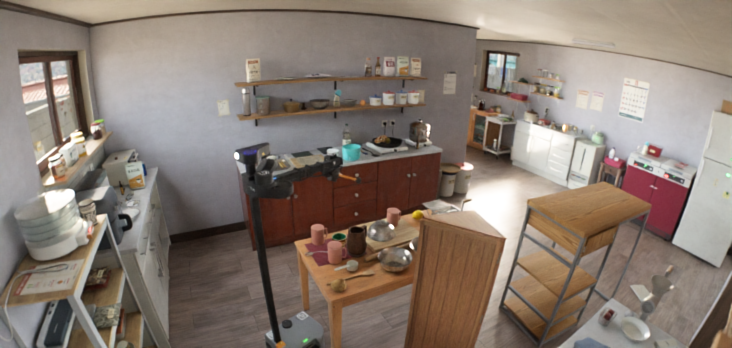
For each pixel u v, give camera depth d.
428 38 3.750
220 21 2.659
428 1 2.292
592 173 4.458
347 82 3.483
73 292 0.884
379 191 3.522
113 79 2.364
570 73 4.786
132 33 2.311
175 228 3.117
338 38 3.255
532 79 5.513
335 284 1.750
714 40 1.279
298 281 2.754
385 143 3.637
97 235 1.253
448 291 1.705
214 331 2.139
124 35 2.281
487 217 3.904
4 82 0.934
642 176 3.446
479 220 1.629
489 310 2.433
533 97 5.579
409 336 1.965
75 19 1.682
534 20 2.569
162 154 2.821
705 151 2.606
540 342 2.012
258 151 1.513
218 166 3.138
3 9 0.842
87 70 2.119
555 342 2.055
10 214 0.952
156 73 2.547
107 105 2.410
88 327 0.930
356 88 3.558
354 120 3.687
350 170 3.261
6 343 0.712
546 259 2.272
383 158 3.382
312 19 3.056
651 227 3.380
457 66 4.099
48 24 1.344
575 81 4.736
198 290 2.532
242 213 3.434
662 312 2.140
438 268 1.691
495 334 2.191
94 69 2.242
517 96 5.619
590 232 1.674
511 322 2.293
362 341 2.165
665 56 2.829
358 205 3.456
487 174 5.293
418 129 3.671
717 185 2.507
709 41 1.356
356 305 2.509
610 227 1.849
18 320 0.840
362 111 3.694
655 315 2.126
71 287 0.904
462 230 1.543
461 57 4.079
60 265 1.002
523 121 5.383
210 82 2.822
